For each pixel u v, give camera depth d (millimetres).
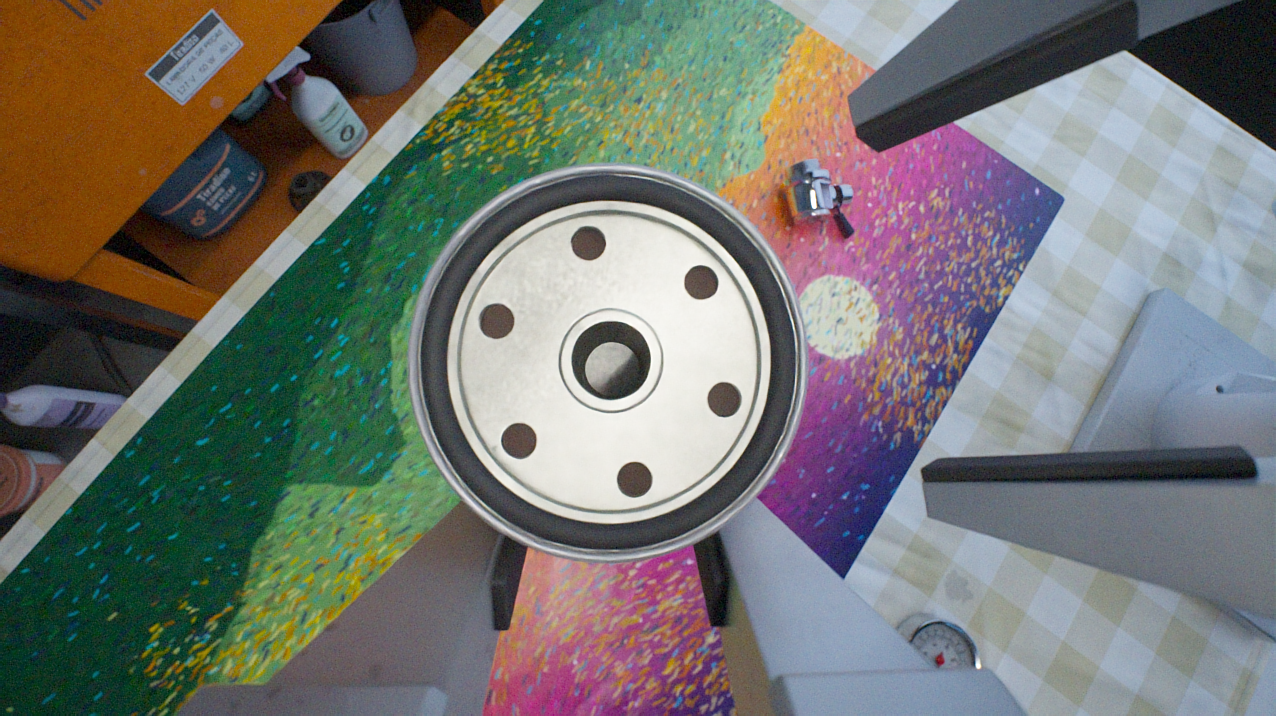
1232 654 390
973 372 420
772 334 75
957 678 52
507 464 75
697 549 90
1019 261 440
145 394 382
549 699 359
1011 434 412
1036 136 465
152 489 369
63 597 353
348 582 365
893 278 430
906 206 443
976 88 68
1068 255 444
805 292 424
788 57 464
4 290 594
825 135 452
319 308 400
